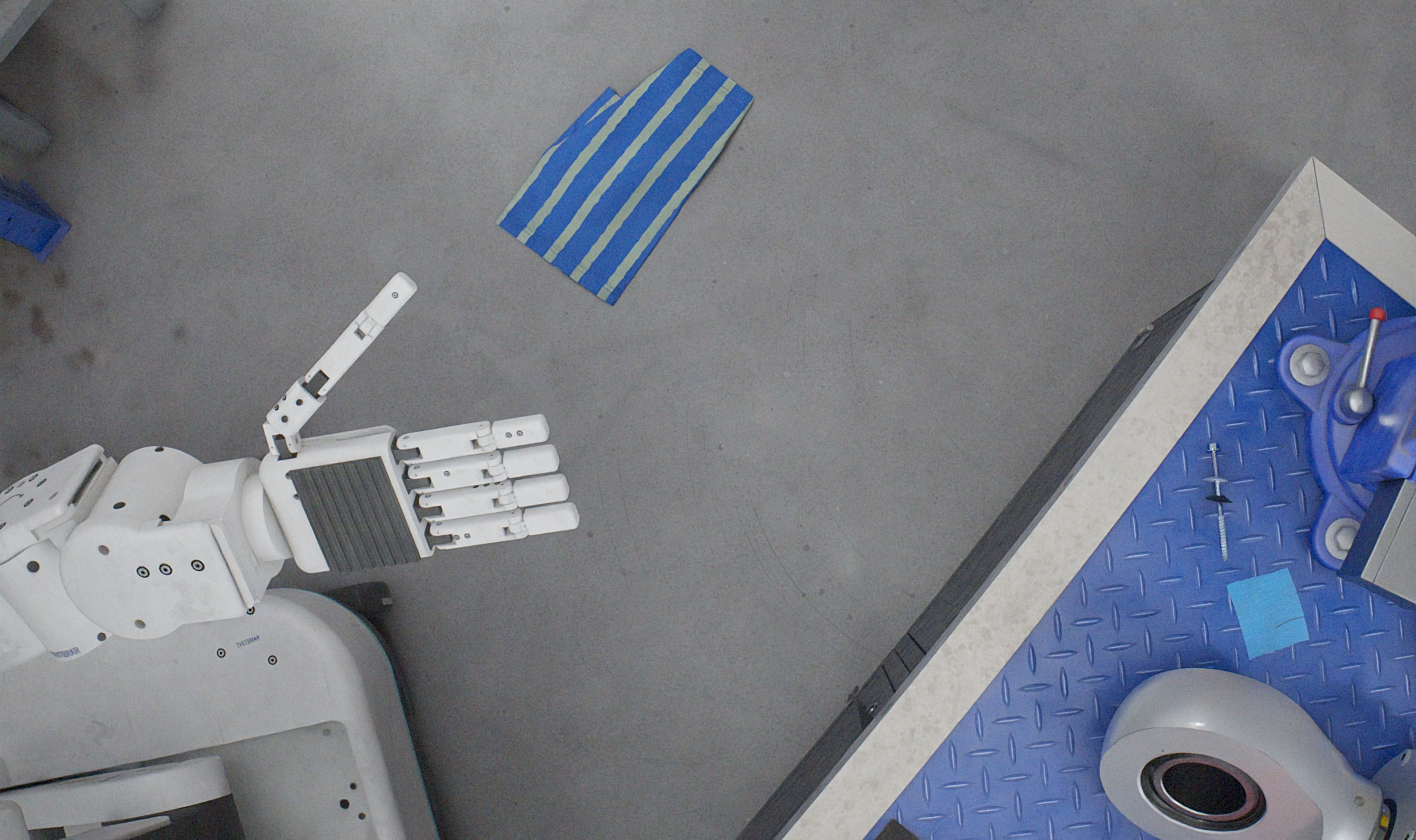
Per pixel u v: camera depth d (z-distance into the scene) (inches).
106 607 37.31
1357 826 42.55
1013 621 48.55
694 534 83.90
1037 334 85.87
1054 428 84.76
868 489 84.26
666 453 84.85
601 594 83.28
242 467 38.50
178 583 36.96
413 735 74.04
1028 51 89.25
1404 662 48.02
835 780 47.57
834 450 84.74
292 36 90.23
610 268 86.96
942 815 47.36
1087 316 86.02
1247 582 48.64
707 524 84.00
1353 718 47.69
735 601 83.09
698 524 84.01
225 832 59.25
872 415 85.10
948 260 86.82
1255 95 88.48
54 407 85.79
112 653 68.45
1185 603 48.65
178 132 89.13
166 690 68.07
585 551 83.78
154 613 37.32
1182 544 49.05
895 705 48.05
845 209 87.53
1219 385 50.11
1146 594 48.74
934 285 86.55
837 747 67.86
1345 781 43.04
